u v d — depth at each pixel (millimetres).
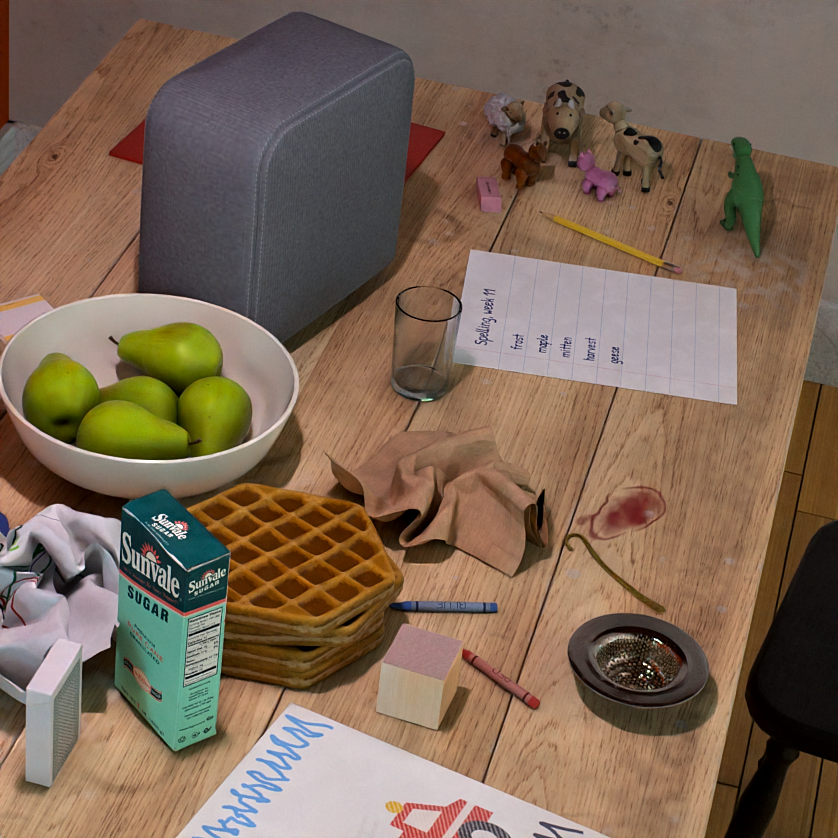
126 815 1677
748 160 2460
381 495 2022
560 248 2415
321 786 1721
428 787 1733
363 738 1769
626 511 2047
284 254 2084
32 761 1679
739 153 2468
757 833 2428
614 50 3478
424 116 2625
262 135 2006
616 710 1829
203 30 3631
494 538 1964
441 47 3545
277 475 2035
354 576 1823
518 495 1933
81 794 1689
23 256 2287
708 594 1963
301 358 2192
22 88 3769
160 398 1994
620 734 1806
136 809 1683
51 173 2428
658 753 1793
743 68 3442
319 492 2022
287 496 1905
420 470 1992
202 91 2042
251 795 1706
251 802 1700
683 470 2109
